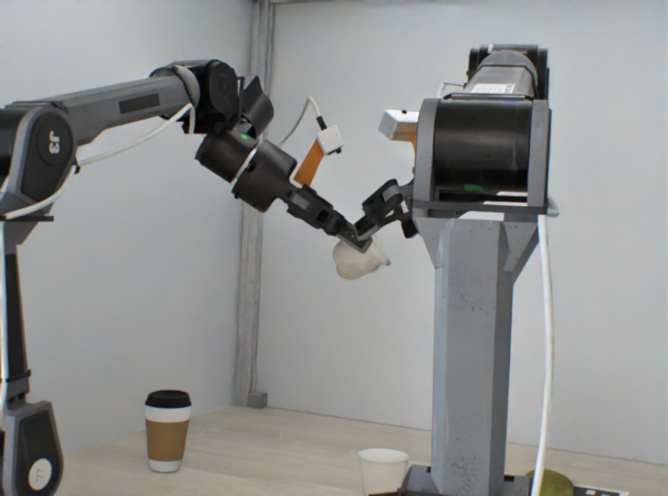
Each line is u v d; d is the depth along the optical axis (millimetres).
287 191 1070
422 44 1718
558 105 1612
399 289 1733
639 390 1552
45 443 819
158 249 1597
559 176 1610
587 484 1387
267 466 1396
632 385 1557
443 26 1701
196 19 1663
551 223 1615
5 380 790
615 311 1569
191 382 1709
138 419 1571
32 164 788
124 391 1533
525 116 592
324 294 1798
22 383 816
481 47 861
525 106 599
